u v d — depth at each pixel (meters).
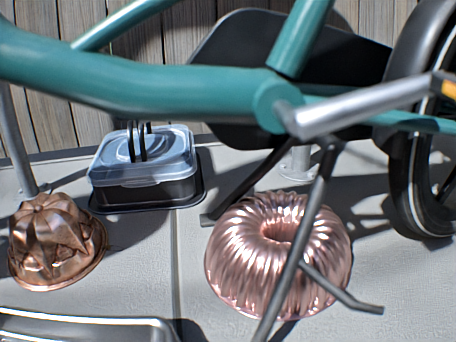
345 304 0.287
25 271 0.423
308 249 0.397
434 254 0.465
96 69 0.254
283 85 0.273
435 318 0.344
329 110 0.230
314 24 0.267
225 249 0.429
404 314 0.366
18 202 0.649
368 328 0.359
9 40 0.221
